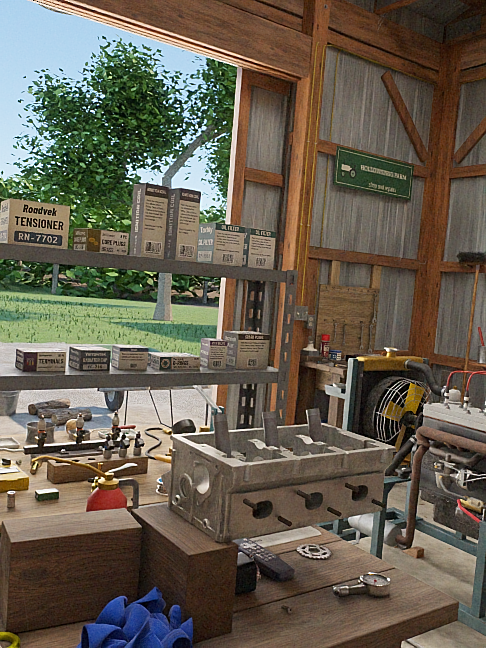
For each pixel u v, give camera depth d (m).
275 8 4.574
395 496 4.485
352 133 5.084
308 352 4.810
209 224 1.575
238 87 4.524
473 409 2.900
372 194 5.280
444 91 5.593
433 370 5.655
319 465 1.061
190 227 1.526
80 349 1.405
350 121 5.060
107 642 0.876
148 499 1.493
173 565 0.966
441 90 5.570
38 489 1.501
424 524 3.413
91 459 1.633
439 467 2.741
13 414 6.004
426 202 5.604
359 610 1.091
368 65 5.109
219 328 4.640
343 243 5.147
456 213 5.500
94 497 1.294
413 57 5.334
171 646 0.849
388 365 3.207
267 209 4.787
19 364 1.358
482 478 2.469
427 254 5.679
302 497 1.059
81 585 0.979
